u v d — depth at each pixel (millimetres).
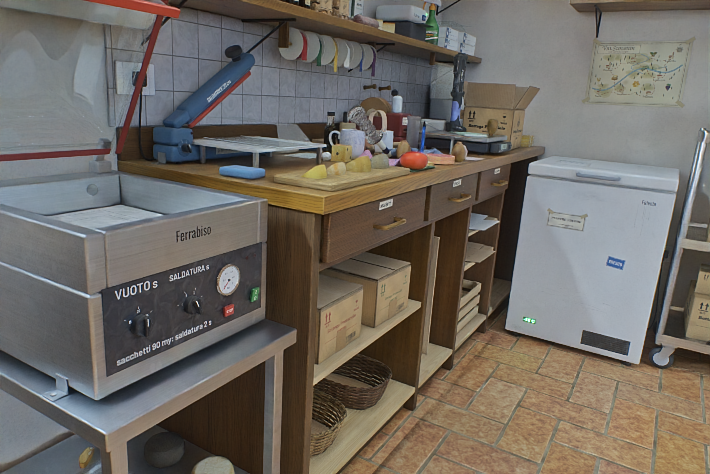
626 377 2339
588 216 2383
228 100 1790
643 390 2238
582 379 2298
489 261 2606
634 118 2741
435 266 2116
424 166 1632
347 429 1688
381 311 1658
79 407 868
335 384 1768
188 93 1641
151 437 1389
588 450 1821
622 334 2402
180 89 1612
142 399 900
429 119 2800
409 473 1656
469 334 2460
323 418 1698
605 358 2506
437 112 3055
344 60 2019
